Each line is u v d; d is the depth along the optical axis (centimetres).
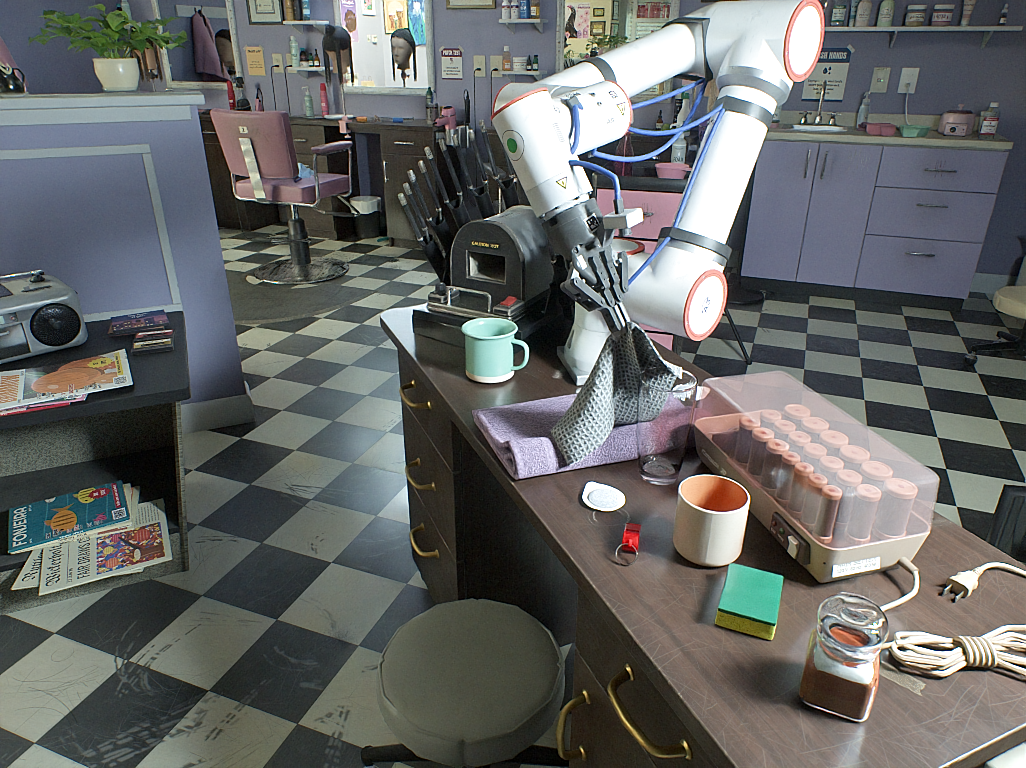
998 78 379.2
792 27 107.1
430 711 116.5
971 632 74.7
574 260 90.8
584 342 128.3
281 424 272.4
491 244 141.3
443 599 165.6
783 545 83.5
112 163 224.7
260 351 336.7
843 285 398.8
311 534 211.6
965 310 391.8
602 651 90.0
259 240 416.0
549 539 90.4
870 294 401.7
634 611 77.3
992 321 376.3
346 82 468.1
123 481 209.4
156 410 223.0
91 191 225.3
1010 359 330.9
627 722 77.1
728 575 78.9
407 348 143.7
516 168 91.1
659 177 274.2
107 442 220.3
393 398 292.6
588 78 105.2
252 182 405.1
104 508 190.9
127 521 187.1
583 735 100.6
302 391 298.2
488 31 464.5
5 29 506.4
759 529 90.5
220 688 161.1
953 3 373.7
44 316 182.9
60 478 210.7
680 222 115.3
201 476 239.6
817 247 395.9
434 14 472.7
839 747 62.5
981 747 62.6
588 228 90.0
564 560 87.1
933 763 61.1
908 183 368.2
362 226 526.2
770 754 61.8
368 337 353.1
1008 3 365.7
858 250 389.1
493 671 123.9
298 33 512.8
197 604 185.1
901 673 69.8
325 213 485.3
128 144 224.4
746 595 76.0
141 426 222.8
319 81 521.7
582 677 97.3
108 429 219.3
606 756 94.4
